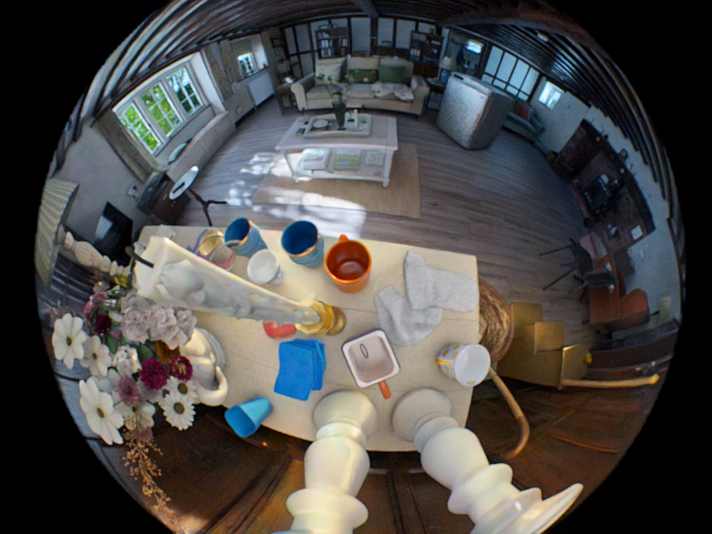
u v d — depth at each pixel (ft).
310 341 0.988
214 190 5.630
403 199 5.052
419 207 5.003
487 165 5.982
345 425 0.667
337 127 4.035
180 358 0.504
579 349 1.408
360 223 4.805
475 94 3.921
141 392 0.230
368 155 5.170
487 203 5.151
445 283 1.255
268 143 6.564
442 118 6.217
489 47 4.445
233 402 0.939
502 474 0.172
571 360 1.377
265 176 5.604
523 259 4.396
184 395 0.413
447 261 1.344
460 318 1.184
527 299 3.935
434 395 0.900
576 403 0.687
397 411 0.891
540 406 1.179
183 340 0.548
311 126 4.045
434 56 7.311
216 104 5.602
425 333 1.147
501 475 0.170
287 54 7.858
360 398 0.932
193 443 0.454
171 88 2.394
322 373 0.947
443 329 1.161
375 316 1.208
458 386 1.002
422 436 0.613
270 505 0.267
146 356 0.362
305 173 5.010
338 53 8.246
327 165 5.114
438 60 7.052
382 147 3.744
